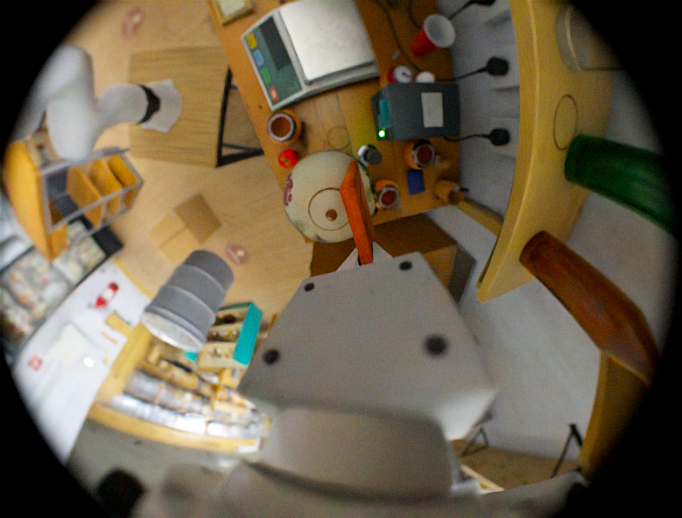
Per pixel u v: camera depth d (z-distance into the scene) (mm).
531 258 183
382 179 490
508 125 210
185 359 2766
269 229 1452
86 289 983
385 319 50
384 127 303
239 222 1387
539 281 257
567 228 149
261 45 224
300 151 430
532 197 122
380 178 488
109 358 1019
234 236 1468
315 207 321
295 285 1898
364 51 227
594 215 110
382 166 466
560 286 175
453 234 638
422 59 275
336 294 74
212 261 1496
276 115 308
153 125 311
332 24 188
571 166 92
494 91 215
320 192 308
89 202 612
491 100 236
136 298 1711
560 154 87
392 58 281
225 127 920
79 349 660
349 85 330
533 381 246
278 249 1587
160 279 1775
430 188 509
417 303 51
